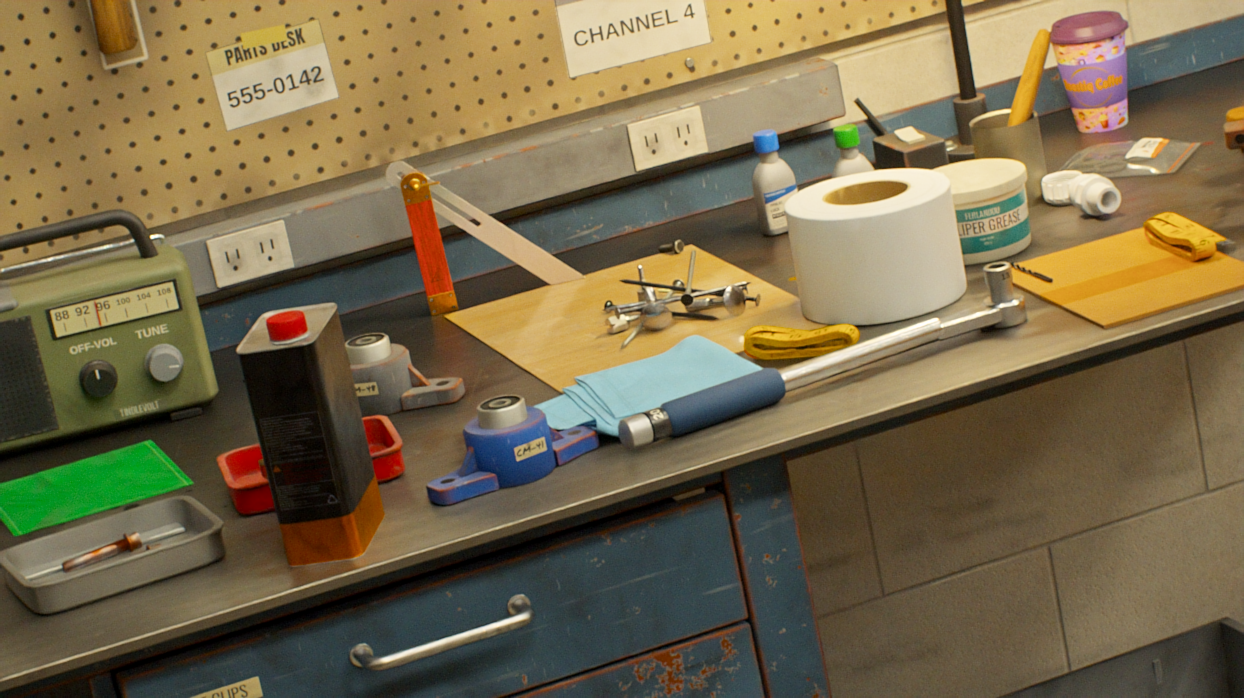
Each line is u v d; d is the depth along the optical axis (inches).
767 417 124.87
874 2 152.64
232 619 116.91
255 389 117.55
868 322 132.39
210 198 144.45
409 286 147.89
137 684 117.93
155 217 143.83
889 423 126.09
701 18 150.06
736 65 151.07
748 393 125.08
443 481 122.84
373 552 119.32
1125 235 136.72
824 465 157.34
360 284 147.15
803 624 126.38
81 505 129.76
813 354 130.37
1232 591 165.95
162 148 143.33
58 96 141.45
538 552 121.90
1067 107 156.58
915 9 153.36
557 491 121.65
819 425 123.04
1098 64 150.70
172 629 116.27
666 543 123.45
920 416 126.46
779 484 124.90
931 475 159.27
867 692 160.47
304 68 144.63
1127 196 142.19
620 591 123.23
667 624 124.11
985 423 159.65
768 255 143.78
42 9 140.51
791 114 151.11
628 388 129.75
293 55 144.36
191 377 136.94
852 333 129.84
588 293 143.18
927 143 150.16
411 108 146.56
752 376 125.49
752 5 150.75
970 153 150.96
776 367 129.96
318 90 145.02
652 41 149.53
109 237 143.36
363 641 120.36
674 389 128.64
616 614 123.36
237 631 131.76
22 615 119.91
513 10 147.17
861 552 158.88
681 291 138.04
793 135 153.51
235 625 119.31
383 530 121.20
